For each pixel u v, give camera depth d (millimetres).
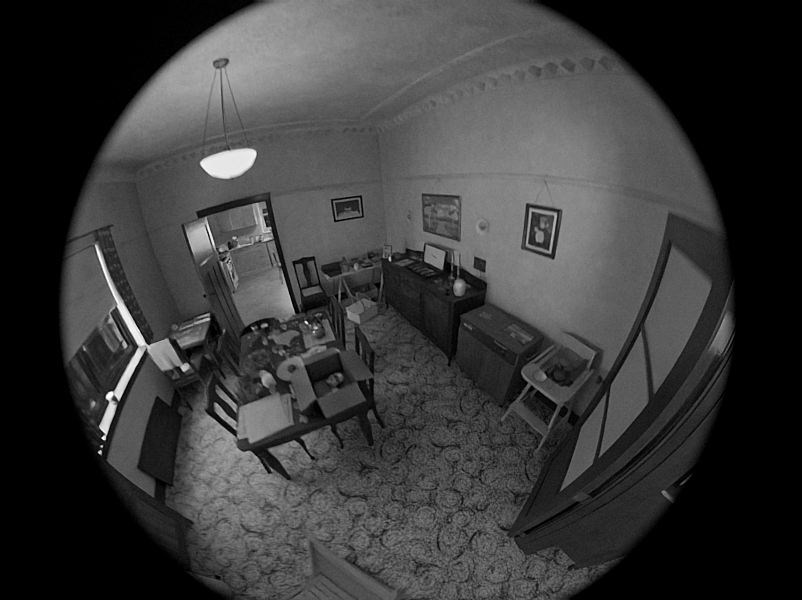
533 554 994
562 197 1473
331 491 1593
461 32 839
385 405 2373
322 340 2168
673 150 625
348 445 1979
